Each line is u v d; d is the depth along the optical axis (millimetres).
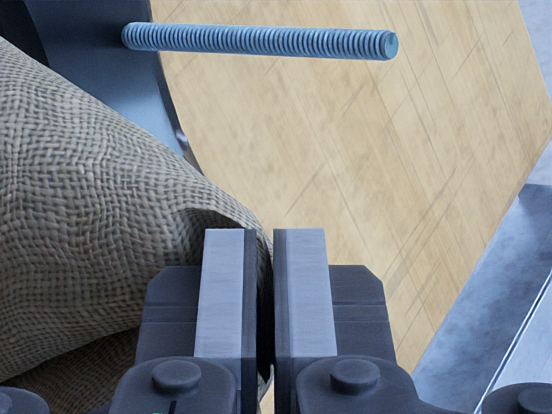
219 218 182
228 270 167
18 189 190
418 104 471
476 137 504
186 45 306
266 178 409
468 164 501
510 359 520
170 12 370
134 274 186
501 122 518
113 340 211
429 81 476
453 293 500
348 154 441
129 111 322
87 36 308
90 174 187
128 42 316
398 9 457
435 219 486
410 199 472
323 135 429
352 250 447
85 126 192
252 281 164
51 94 197
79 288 190
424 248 482
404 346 477
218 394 139
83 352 213
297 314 157
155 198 182
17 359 206
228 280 165
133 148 189
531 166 540
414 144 471
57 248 188
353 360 142
